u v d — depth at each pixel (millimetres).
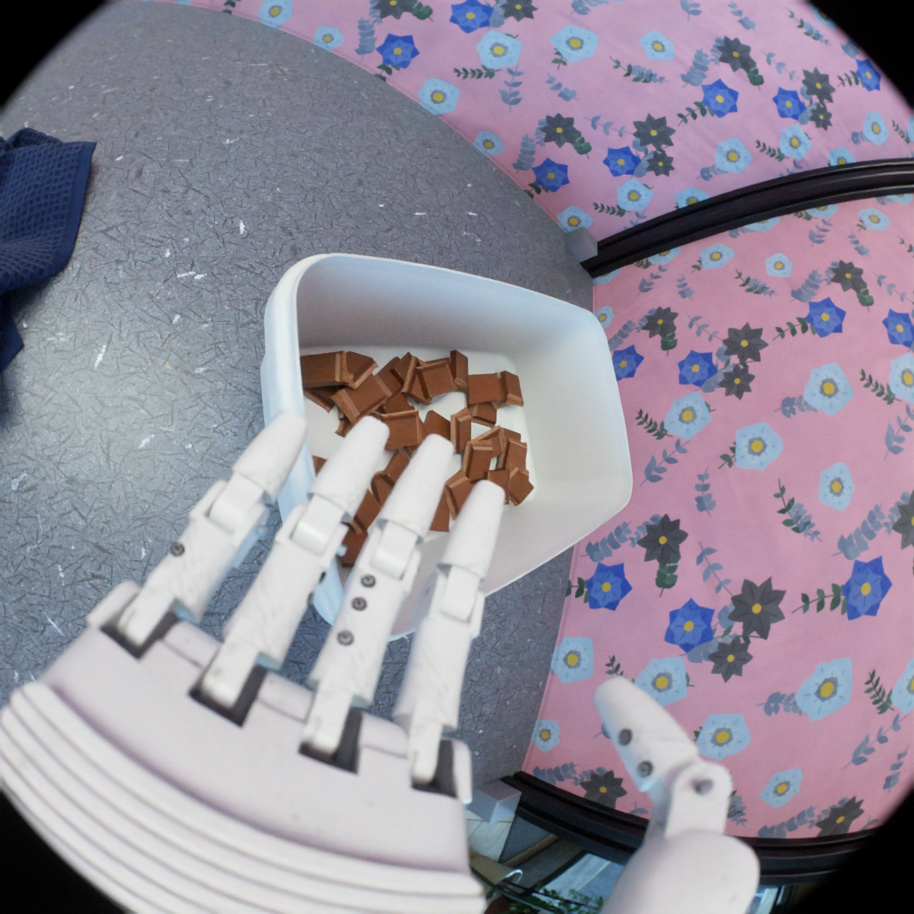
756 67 127
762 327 300
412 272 173
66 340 121
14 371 93
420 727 60
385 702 234
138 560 147
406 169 307
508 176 431
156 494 160
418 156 321
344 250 256
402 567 90
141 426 157
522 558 213
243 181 199
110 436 143
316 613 215
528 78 274
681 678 253
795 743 133
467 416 299
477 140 382
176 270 171
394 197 294
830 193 204
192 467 177
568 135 343
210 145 175
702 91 205
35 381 106
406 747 54
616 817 203
